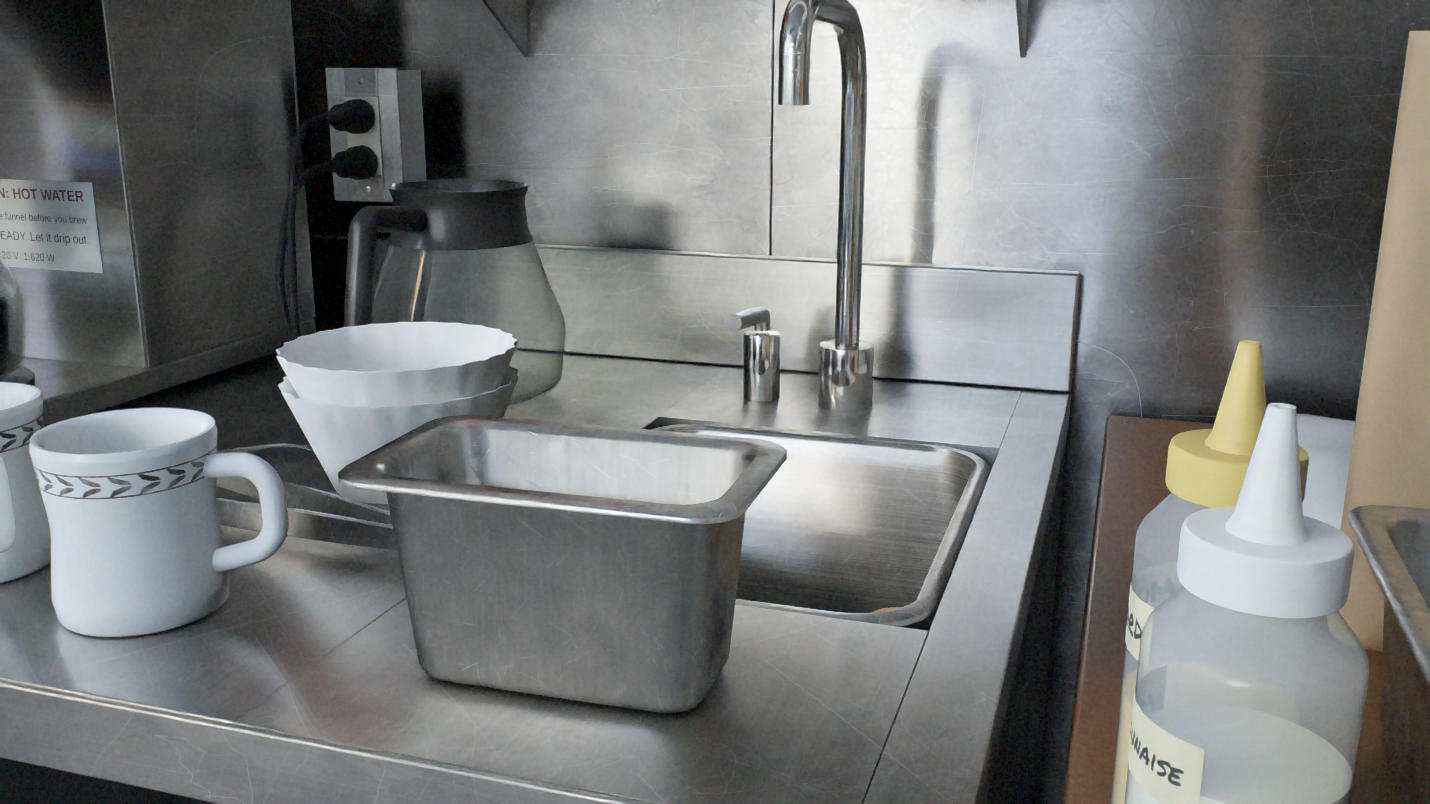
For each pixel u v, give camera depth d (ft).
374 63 4.051
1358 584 2.085
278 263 3.458
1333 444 2.970
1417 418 1.990
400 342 2.884
